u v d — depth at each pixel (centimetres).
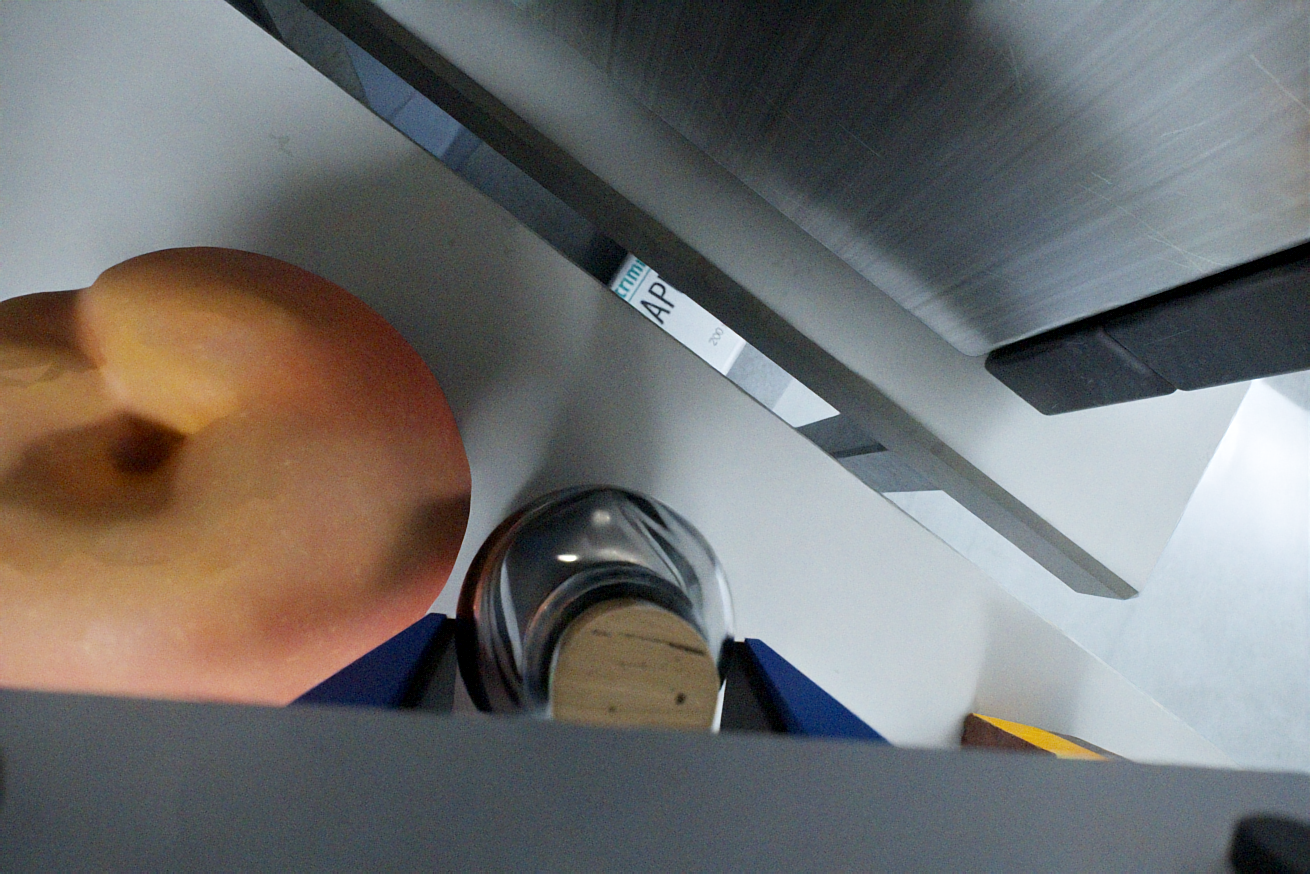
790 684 8.4
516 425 16.1
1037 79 12.8
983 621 17.4
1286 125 11.0
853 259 21.3
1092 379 19.2
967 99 14.1
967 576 17.5
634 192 22.4
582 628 6.0
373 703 6.8
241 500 8.2
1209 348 15.7
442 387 15.9
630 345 16.7
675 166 22.8
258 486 8.3
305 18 38.5
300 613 8.7
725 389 17.0
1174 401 24.9
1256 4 9.9
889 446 25.4
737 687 9.3
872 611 17.0
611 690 6.0
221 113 15.7
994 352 21.8
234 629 8.2
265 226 15.6
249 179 15.7
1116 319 17.0
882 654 16.9
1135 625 119.5
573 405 16.3
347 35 23.9
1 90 15.0
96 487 8.2
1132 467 24.3
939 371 23.5
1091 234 15.0
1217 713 120.3
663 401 16.7
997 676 17.3
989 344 20.7
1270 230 12.6
